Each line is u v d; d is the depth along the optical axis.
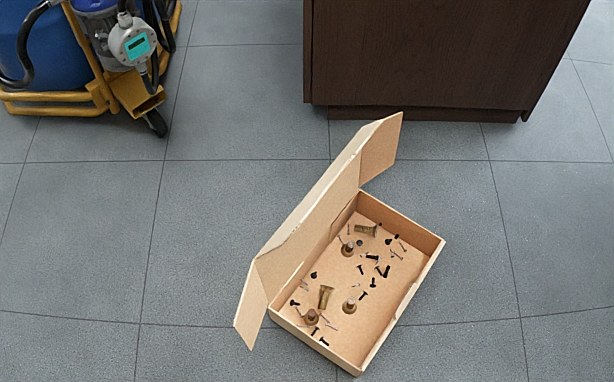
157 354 0.881
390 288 0.954
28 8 0.851
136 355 0.878
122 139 1.147
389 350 0.891
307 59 0.986
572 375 0.846
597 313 0.914
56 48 0.970
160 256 0.989
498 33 0.901
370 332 0.907
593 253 0.989
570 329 0.899
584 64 1.317
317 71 1.014
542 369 0.858
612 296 0.932
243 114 1.186
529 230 1.022
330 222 0.911
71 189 1.072
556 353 0.873
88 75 1.083
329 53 0.967
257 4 1.414
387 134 0.867
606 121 1.198
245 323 0.703
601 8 1.488
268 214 1.043
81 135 1.155
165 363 0.872
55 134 1.158
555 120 1.192
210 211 1.046
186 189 1.074
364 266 0.979
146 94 1.045
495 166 1.112
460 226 1.029
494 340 0.895
